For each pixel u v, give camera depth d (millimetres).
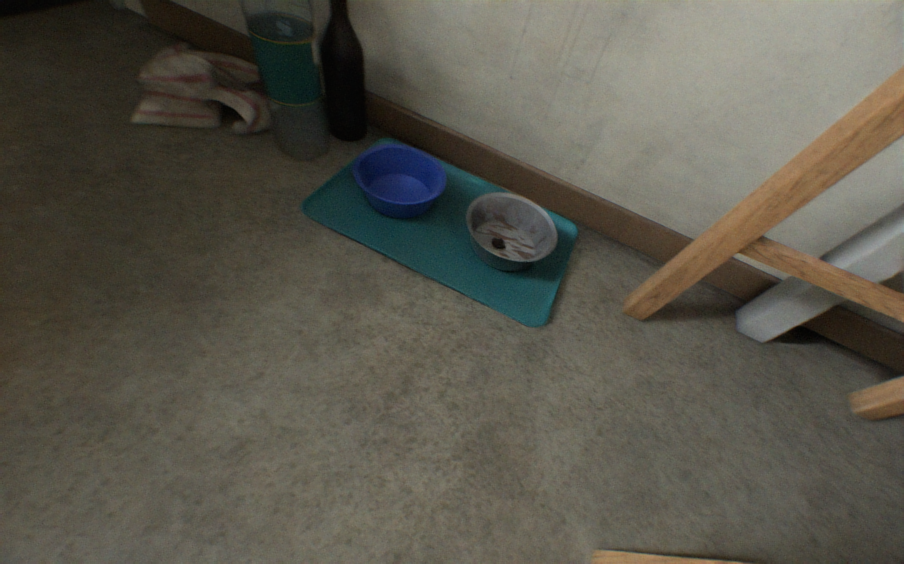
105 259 447
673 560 283
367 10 575
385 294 503
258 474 356
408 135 694
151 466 342
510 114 601
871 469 507
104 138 556
